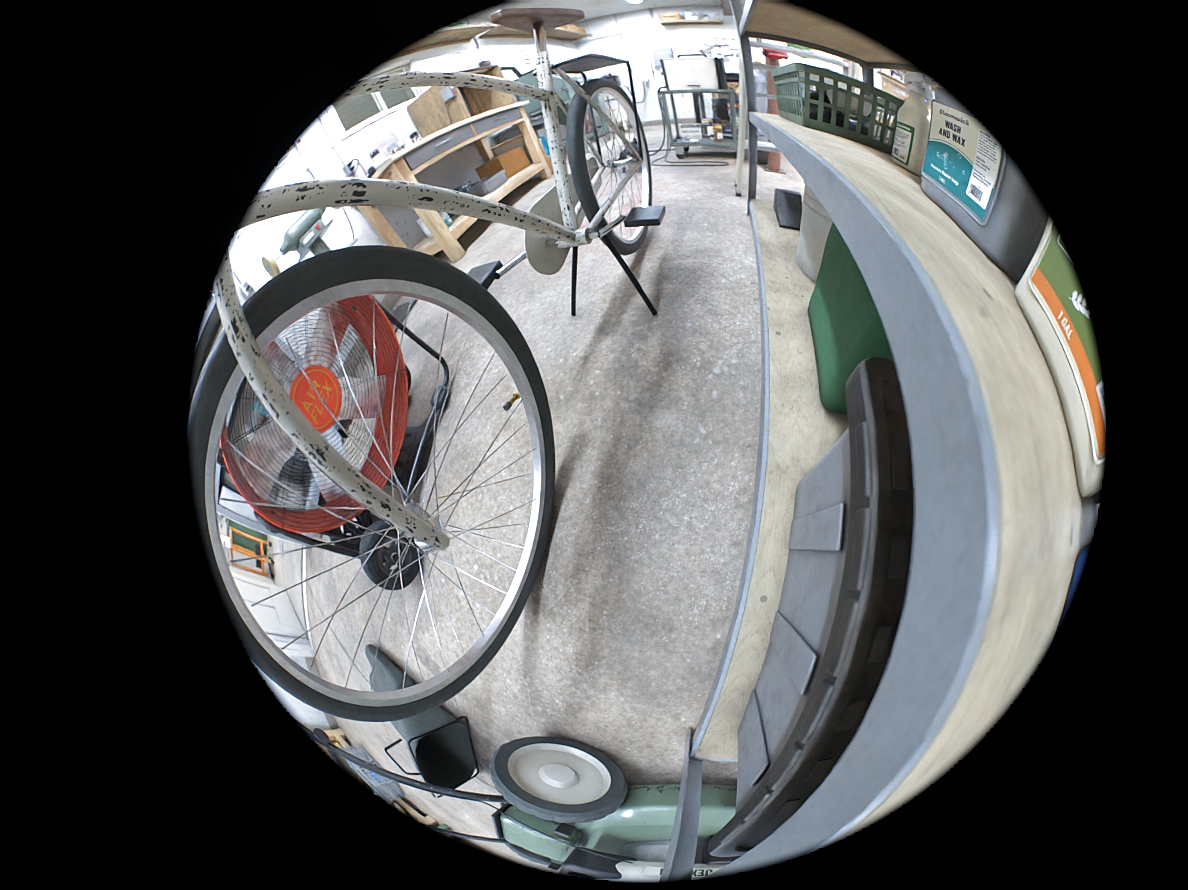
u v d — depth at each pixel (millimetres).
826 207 167
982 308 60
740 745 221
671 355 697
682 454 595
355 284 136
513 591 460
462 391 790
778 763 89
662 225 977
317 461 108
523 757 248
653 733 356
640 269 862
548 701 411
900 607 120
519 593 467
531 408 479
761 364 594
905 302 90
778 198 719
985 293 63
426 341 974
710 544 515
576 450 639
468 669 293
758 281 691
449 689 234
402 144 588
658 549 528
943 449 67
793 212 723
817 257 548
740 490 546
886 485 152
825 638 177
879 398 176
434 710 333
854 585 135
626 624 476
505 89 146
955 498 56
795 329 567
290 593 597
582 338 772
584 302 837
